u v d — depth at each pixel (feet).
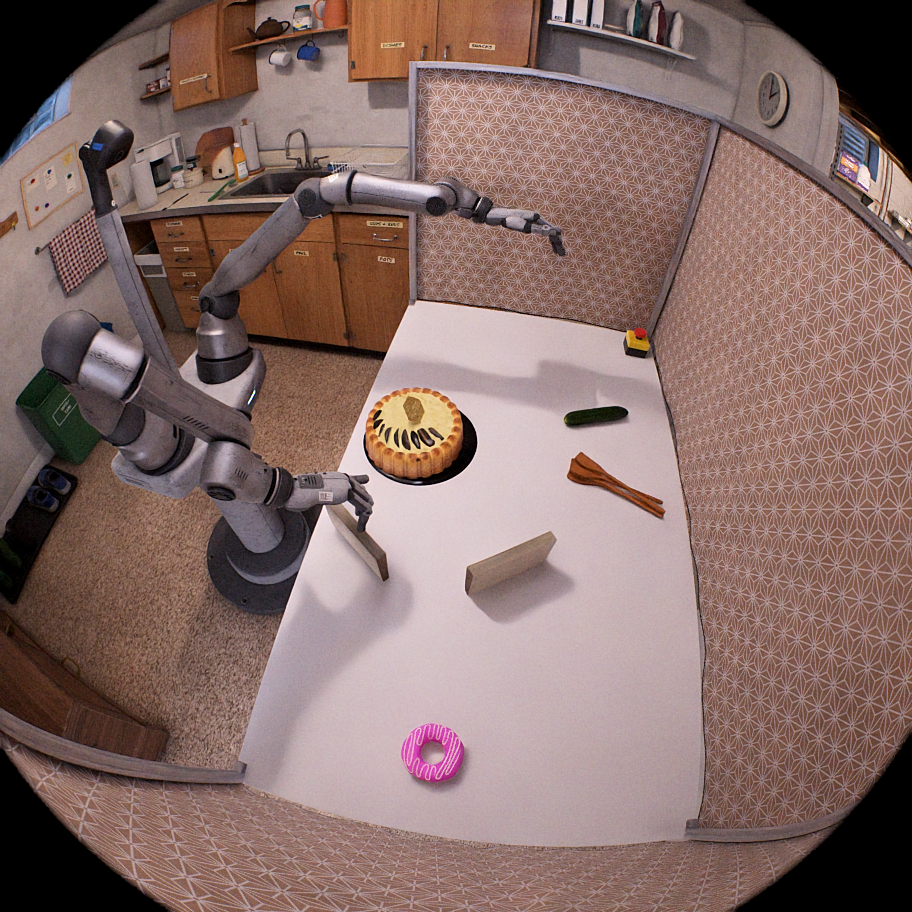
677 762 2.049
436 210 2.705
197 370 3.466
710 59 3.924
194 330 8.369
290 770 1.997
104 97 4.225
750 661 1.940
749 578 2.183
